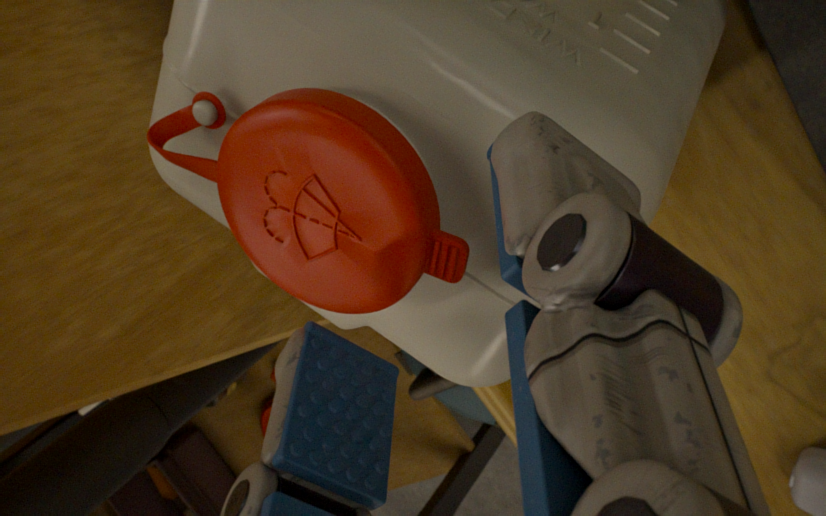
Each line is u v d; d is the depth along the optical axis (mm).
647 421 77
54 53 329
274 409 147
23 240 288
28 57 321
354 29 156
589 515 68
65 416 2656
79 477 366
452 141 156
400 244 158
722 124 294
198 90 179
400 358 1118
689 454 72
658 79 178
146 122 345
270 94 170
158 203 332
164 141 181
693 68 200
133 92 347
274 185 165
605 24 188
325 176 157
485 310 176
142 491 2120
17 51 318
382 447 151
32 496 351
